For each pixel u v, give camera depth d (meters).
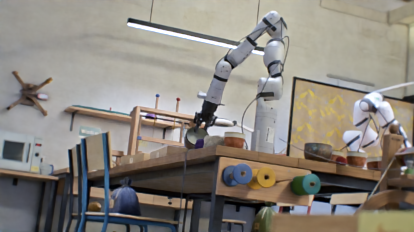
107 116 6.776
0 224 6.404
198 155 2.942
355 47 8.102
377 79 8.161
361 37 8.150
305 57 7.834
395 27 8.351
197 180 4.007
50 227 6.488
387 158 2.796
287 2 7.836
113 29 7.039
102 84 6.925
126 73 7.032
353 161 3.073
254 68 7.578
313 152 3.009
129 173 4.033
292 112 6.140
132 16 7.131
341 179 3.016
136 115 4.766
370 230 0.770
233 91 7.450
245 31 7.593
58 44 6.811
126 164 3.930
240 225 7.287
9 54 6.625
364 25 8.187
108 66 6.971
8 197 6.460
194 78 7.301
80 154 3.859
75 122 6.778
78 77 6.844
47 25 6.794
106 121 6.894
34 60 6.705
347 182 3.025
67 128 6.742
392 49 8.295
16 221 6.459
